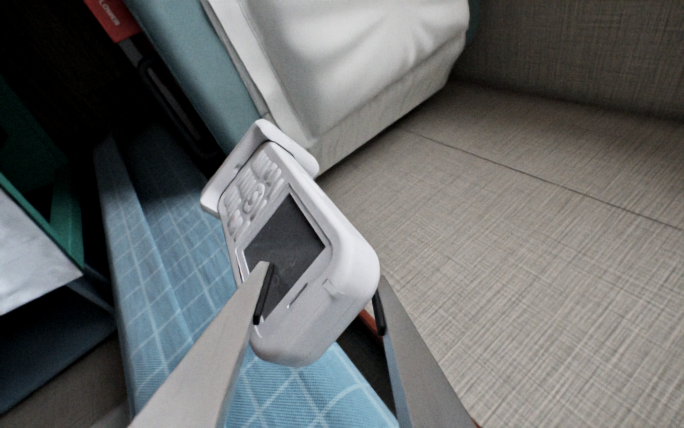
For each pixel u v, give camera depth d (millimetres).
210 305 445
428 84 795
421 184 729
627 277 468
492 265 543
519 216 594
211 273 484
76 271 560
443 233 618
